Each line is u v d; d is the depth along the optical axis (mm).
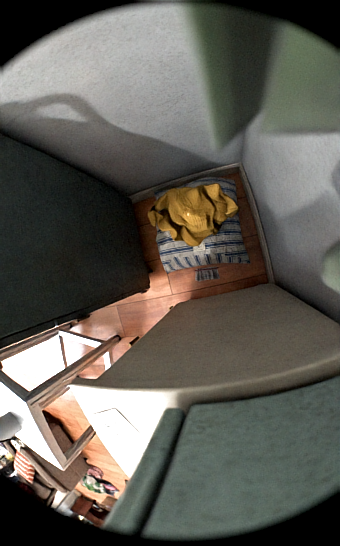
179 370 272
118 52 187
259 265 896
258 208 775
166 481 91
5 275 259
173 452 132
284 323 334
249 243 899
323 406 124
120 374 289
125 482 1304
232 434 133
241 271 917
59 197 433
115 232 703
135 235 875
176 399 211
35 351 1310
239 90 53
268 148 421
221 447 120
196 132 527
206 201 621
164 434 149
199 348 337
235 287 928
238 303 586
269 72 52
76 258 471
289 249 519
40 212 365
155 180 827
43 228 371
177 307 761
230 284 932
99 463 1338
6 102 176
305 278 437
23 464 814
